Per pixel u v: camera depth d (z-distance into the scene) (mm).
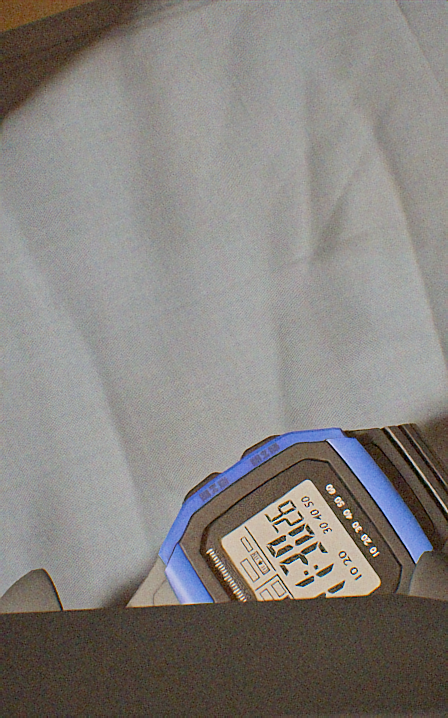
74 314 336
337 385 340
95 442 328
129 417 331
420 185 357
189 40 359
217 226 347
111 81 354
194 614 86
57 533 321
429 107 363
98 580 320
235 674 74
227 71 359
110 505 325
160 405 333
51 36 355
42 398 329
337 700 69
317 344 342
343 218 352
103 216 344
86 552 321
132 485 327
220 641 80
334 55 364
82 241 341
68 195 344
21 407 328
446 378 344
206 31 361
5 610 260
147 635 82
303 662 76
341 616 84
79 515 323
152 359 335
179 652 79
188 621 85
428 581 255
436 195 357
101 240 342
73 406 330
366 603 87
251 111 356
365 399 340
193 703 70
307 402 338
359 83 363
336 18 367
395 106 362
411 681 72
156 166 349
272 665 75
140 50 357
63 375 332
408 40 368
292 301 344
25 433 327
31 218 341
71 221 342
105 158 348
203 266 344
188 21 361
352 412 339
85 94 352
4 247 338
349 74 363
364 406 339
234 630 82
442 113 363
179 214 346
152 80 355
